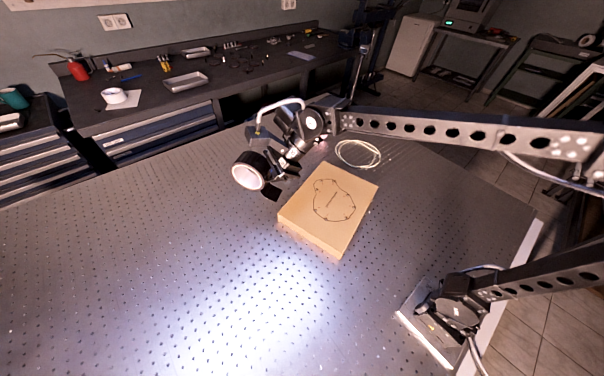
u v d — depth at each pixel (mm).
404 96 3336
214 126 1464
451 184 902
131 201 767
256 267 632
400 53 3707
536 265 326
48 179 1194
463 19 2952
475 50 3389
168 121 1255
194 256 645
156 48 1553
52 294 560
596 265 259
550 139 227
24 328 510
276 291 591
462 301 412
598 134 200
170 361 483
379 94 3275
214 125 1472
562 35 2717
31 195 1197
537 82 3063
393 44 3786
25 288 568
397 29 3587
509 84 3286
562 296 1438
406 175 925
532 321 1329
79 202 754
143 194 790
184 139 1356
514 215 808
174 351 495
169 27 1562
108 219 714
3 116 1087
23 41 1176
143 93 1228
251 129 420
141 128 1179
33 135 1073
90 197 770
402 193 855
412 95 3374
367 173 922
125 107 1119
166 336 513
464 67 3590
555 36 2761
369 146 1055
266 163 519
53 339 499
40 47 1226
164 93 1240
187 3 1549
